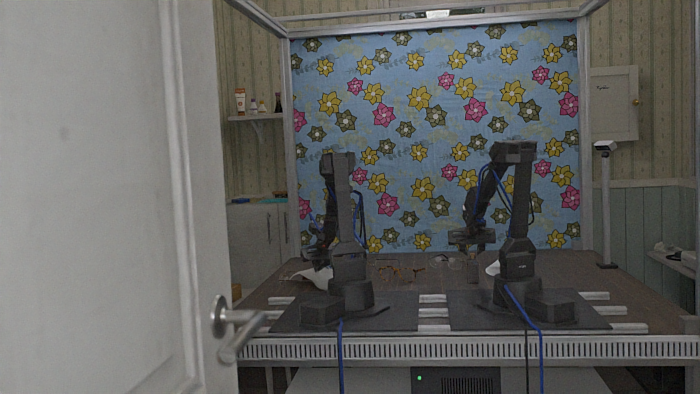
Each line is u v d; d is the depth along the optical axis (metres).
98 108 0.490
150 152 0.578
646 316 1.554
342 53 2.550
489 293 1.758
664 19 3.181
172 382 0.620
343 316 1.567
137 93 0.557
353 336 1.510
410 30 2.498
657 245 3.134
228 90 3.451
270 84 3.486
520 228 1.571
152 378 0.577
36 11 0.416
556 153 2.478
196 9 0.688
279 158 3.519
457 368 2.052
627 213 3.290
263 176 3.541
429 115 2.528
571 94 2.450
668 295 3.301
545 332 1.453
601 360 1.440
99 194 0.486
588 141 2.421
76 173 0.456
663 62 3.201
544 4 3.252
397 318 1.556
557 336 1.439
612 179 3.288
